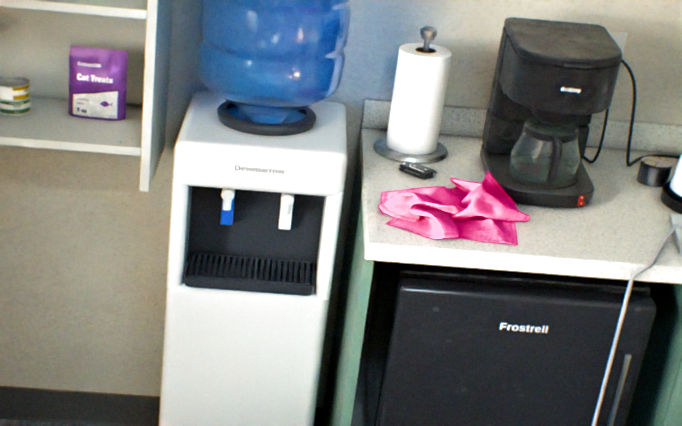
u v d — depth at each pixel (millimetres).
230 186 2347
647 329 2273
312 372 2546
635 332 2275
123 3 2309
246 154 2315
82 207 2759
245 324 2489
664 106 2663
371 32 2577
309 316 2482
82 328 2908
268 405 2583
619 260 2164
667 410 2348
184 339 2504
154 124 2430
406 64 2434
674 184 2404
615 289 2306
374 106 2633
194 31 2571
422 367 2306
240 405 2582
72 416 3022
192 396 2570
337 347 2698
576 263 2154
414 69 2428
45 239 2796
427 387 2327
